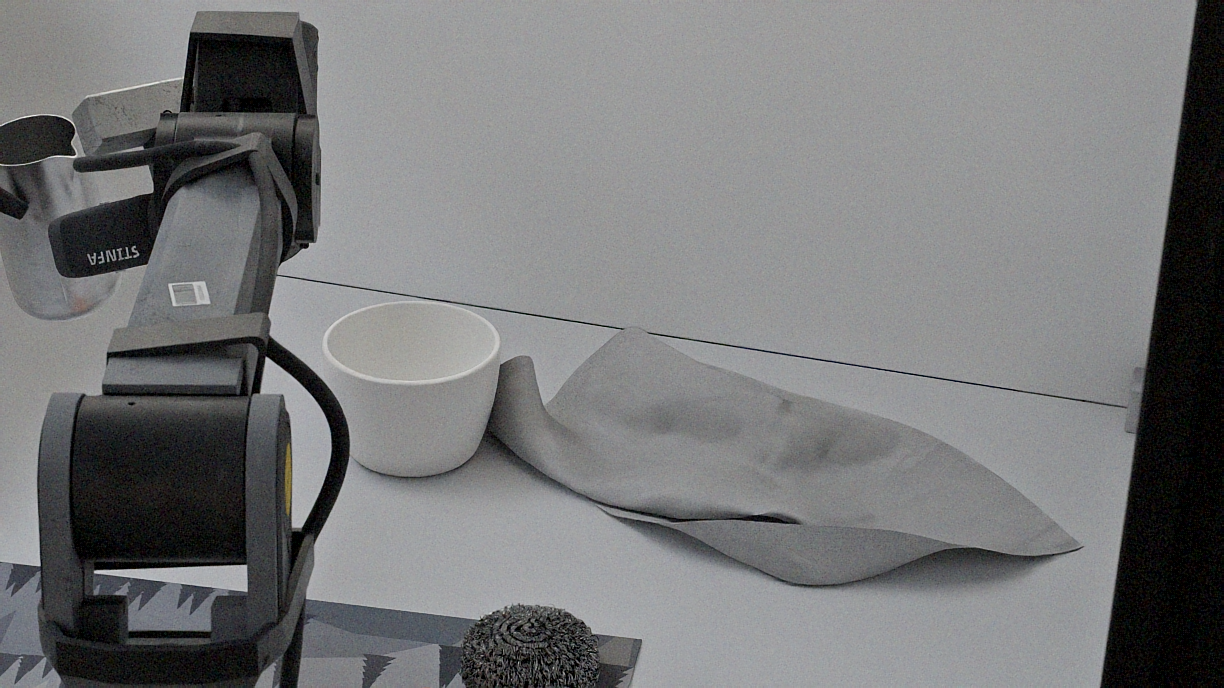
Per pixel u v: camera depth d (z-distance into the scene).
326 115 1.934
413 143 1.924
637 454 1.776
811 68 1.809
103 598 0.924
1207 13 0.640
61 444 0.889
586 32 1.844
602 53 1.848
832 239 1.864
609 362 1.817
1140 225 1.794
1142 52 1.738
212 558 0.908
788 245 1.876
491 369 1.727
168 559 0.909
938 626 1.603
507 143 1.902
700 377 1.784
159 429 0.895
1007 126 1.788
